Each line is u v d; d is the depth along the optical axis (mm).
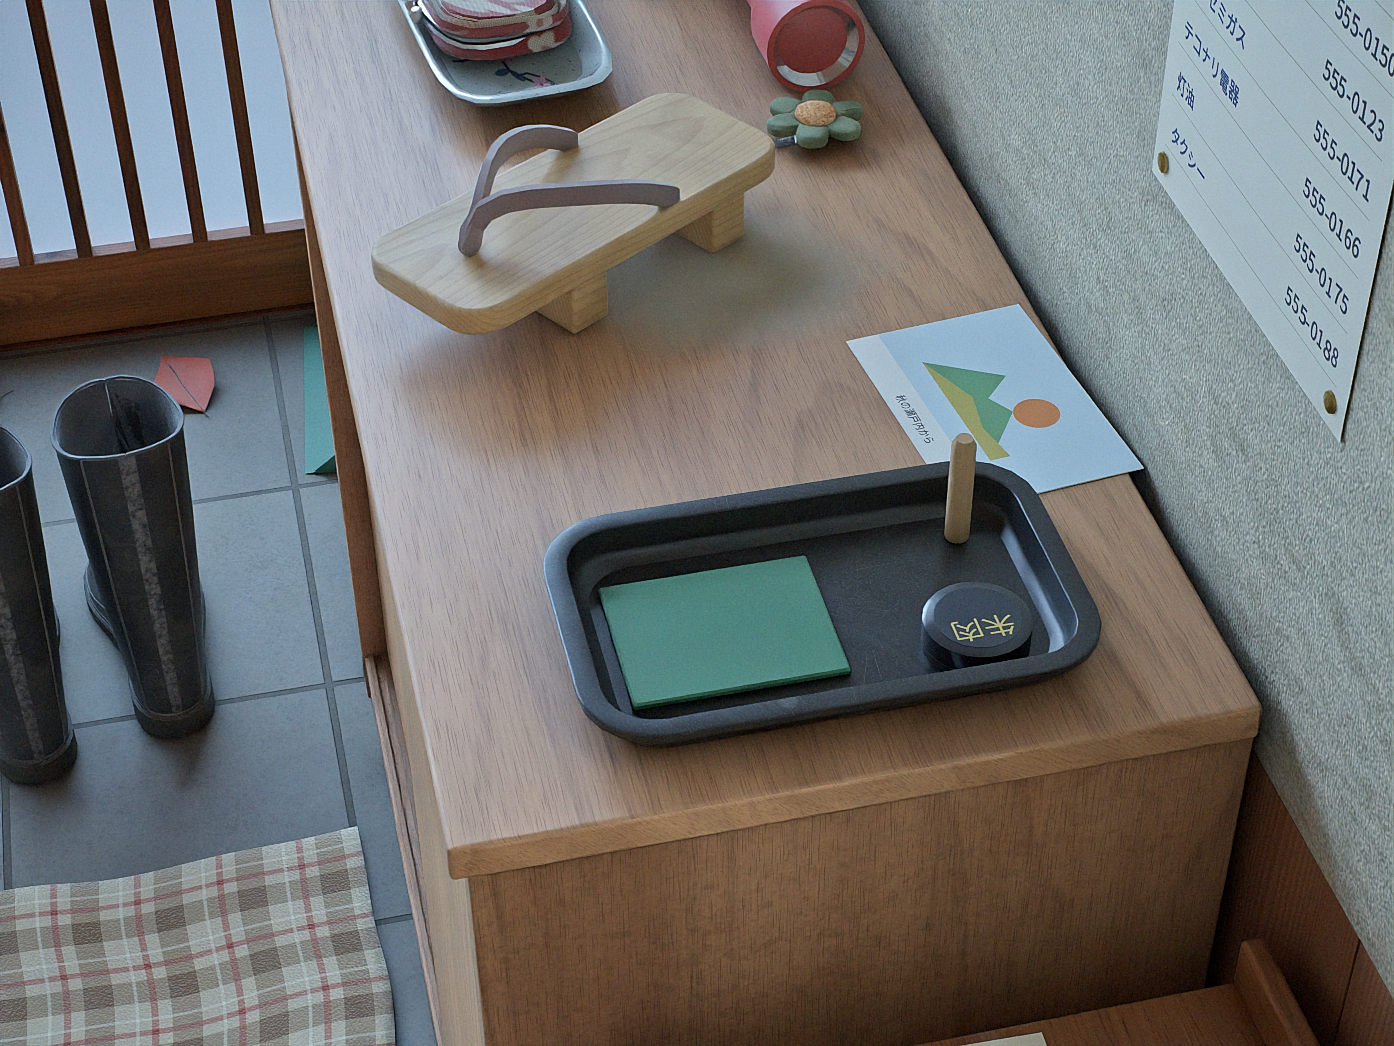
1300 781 1102
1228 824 1156
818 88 1505
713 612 1139
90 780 2242
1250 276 1065
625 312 1333
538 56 1523
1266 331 1059
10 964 2070
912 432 1251
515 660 1128
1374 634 1003
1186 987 1231
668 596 1148
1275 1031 1104
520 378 1289
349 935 2089
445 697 1110
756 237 1387
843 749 1084
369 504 2044
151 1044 2009
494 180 1348
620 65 1532
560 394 1279
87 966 2069
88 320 2741
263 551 2479
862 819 1094
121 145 2612
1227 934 1222
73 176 2623
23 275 2686
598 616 1145
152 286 2732
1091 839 1140
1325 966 1106
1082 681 1115
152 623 2183
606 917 1097
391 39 1558
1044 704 1104
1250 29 1023
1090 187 1249
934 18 1468
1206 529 1166
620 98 1502
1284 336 1041
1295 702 1093
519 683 1117
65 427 2139
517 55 1508
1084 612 1117
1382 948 1043
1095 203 1246
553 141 1357
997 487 1190
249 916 2107
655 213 1322
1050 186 1309
